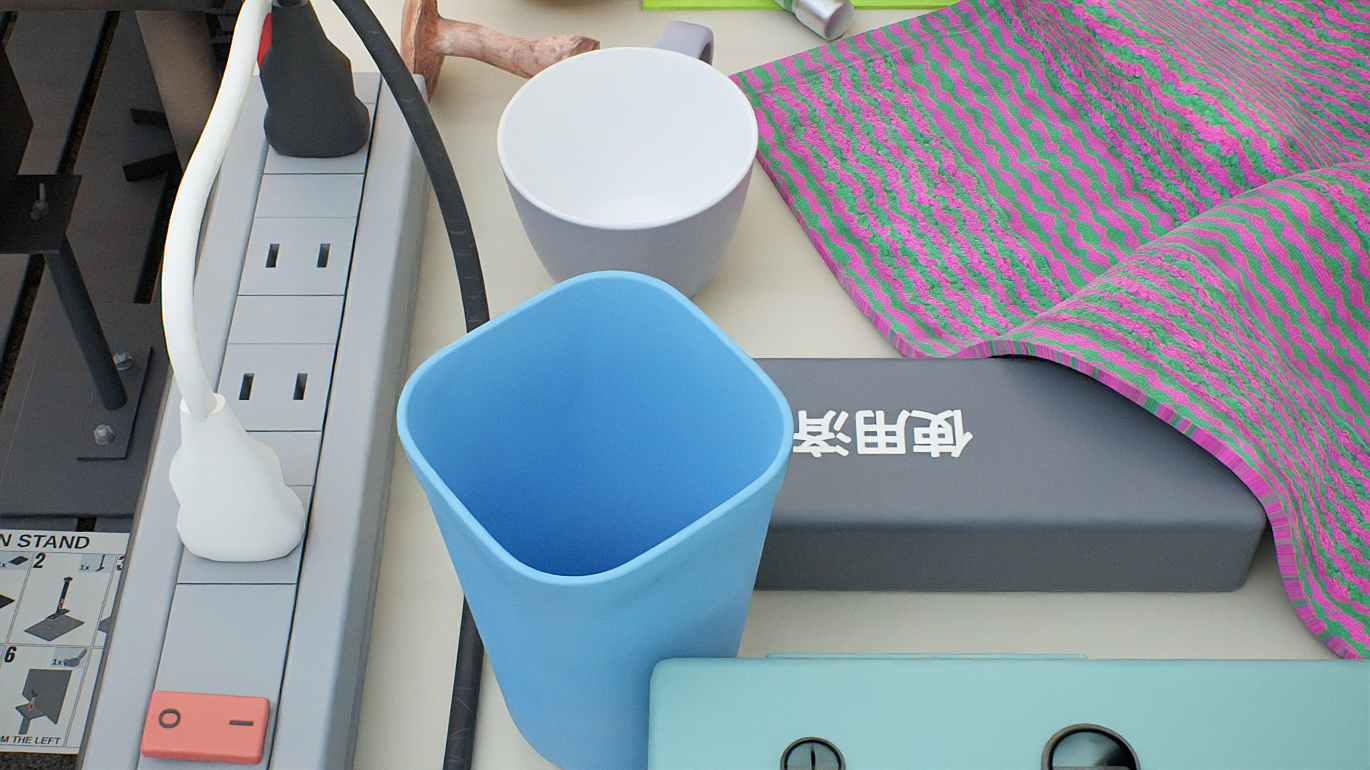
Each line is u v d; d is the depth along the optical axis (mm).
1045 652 445
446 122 559
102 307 1285
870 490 438
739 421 383
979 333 497
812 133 549
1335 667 365
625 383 405
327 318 473
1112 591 455
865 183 536
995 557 442
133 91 1427
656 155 523
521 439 404
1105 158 540
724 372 379
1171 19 559
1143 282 463
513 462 406
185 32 749
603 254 474
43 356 1259
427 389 374
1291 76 557
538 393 398
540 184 511
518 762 429
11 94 1114
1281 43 569
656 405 407
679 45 513
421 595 457
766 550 441
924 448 445
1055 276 513
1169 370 445
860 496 437
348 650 421
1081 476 439
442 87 569
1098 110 547
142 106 1393
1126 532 434
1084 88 551
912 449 445
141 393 1237
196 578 426
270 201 498
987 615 452
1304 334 477
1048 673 365
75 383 1245
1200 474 439
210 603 421
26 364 1263
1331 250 482
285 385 460
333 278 481
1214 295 466
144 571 427
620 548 441
